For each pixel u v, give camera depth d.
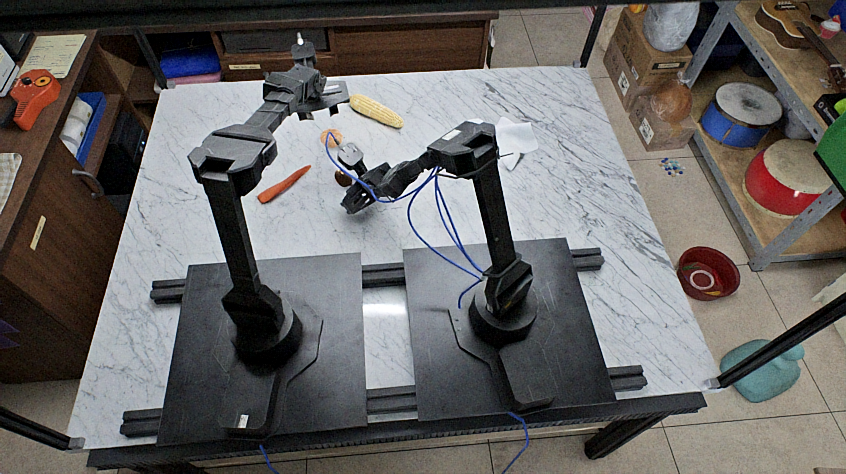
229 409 0.897
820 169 1.964
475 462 1.659
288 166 1.349
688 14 2.179
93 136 1.754
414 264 1.130
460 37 1.900
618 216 1.270
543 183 1.327
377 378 1.033
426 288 1.097
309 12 0.278
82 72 1.593
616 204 1.291
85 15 0.270
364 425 0.936
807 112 1.757
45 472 1.627
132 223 1.240
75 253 1.505
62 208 1.458
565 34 2.961
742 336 1.917
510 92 1.524
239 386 0.920
